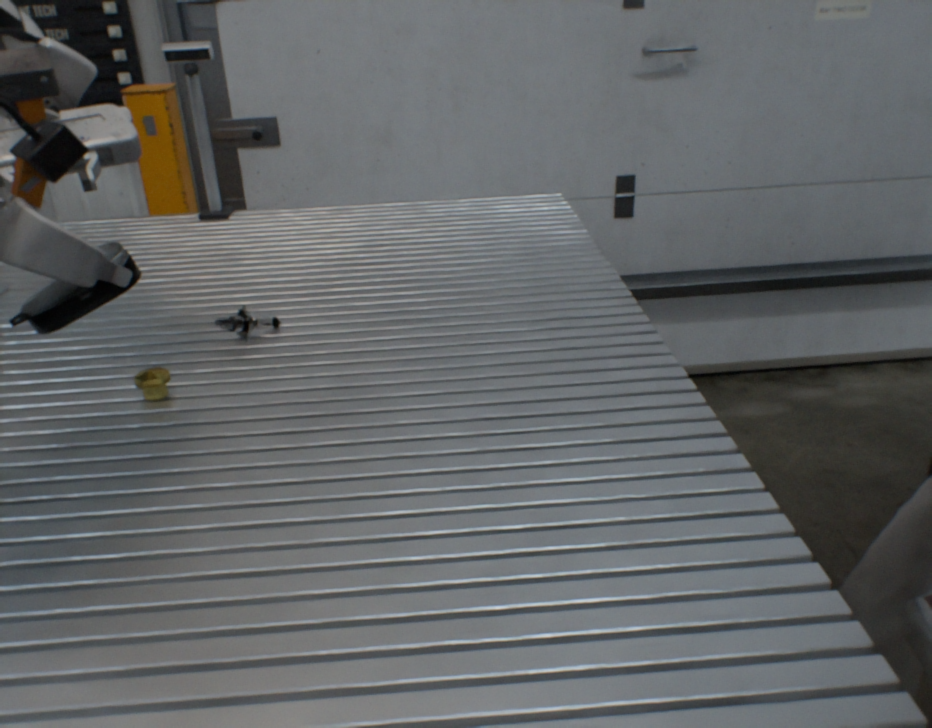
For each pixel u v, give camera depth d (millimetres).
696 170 2505
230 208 1704
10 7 966
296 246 1488
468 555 692
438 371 1005
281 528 735
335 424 898
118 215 2506
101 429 916
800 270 2672
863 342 2811
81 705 565
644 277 2641
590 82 2368
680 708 552
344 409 928
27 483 826
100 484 812
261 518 749
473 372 998
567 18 2288
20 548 725
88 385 1012
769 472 2297
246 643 610
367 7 2237
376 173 2435
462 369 1007
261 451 864
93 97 2323
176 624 631
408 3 2241
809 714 532
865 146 2512
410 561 691
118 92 2323
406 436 869
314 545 719
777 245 2632
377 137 2389
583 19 2292
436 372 1002
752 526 708
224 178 2406
